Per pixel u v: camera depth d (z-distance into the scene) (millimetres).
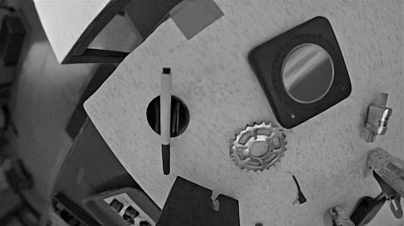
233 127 171
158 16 563
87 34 250
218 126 173
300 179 180
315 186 180
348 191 176
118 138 199
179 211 150
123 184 276
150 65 163
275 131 160
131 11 567
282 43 120
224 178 194
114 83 175
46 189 1845
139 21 577
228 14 137
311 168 173
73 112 1170
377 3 100
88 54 320
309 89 128
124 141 199
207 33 146
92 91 1072
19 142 1610
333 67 118
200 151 187
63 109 1191
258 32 138
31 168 1755
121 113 187
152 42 155
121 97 180
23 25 986
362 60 125
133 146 200
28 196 2345
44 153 1494
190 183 197
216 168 191
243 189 196
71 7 219
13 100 1348
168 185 212
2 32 884
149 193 216
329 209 187
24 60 1117
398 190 94
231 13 136
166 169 177
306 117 136
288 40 119
